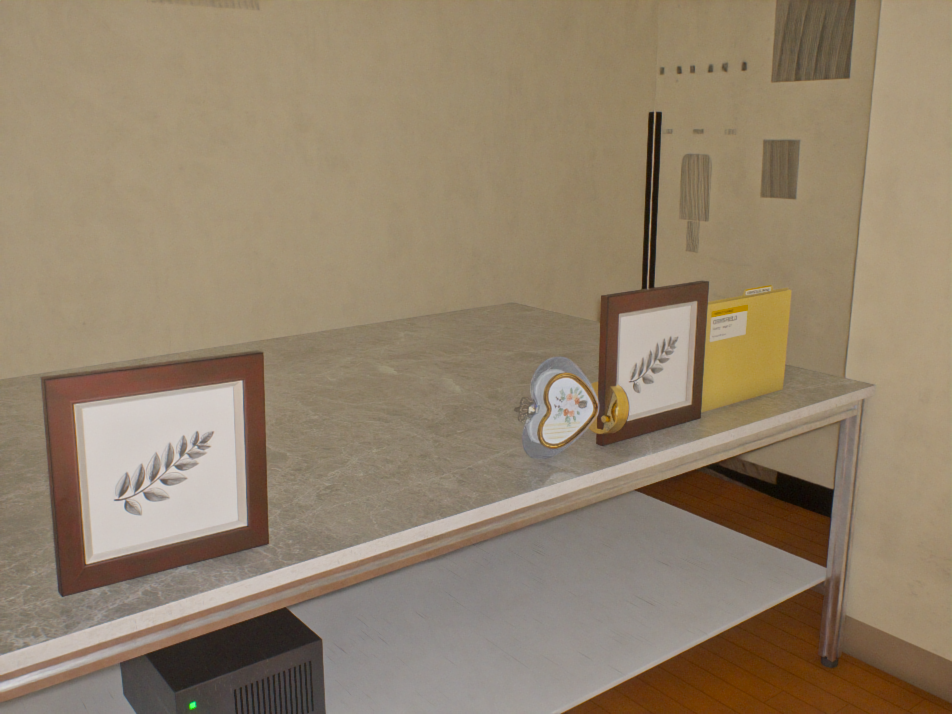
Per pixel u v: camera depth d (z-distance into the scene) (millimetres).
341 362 2326
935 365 2039
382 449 1706
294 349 2462
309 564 1276
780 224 3106
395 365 2295
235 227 2547
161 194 2408
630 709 2112
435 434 1786
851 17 2805
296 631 1680
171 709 1530
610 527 2507
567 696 1770
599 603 2112
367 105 2722
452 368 2265
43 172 2228
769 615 2511
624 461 1641
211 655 1606
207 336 2558
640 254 3553
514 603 2113
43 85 2192
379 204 2810
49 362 2319
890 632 2224
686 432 1792
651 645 1942
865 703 2130
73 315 2332
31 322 2276
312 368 2270
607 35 3238
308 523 1392
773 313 1983
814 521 3100
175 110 2389
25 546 1319
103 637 1118
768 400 1996
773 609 2542
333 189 2707
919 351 2063
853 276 2928
